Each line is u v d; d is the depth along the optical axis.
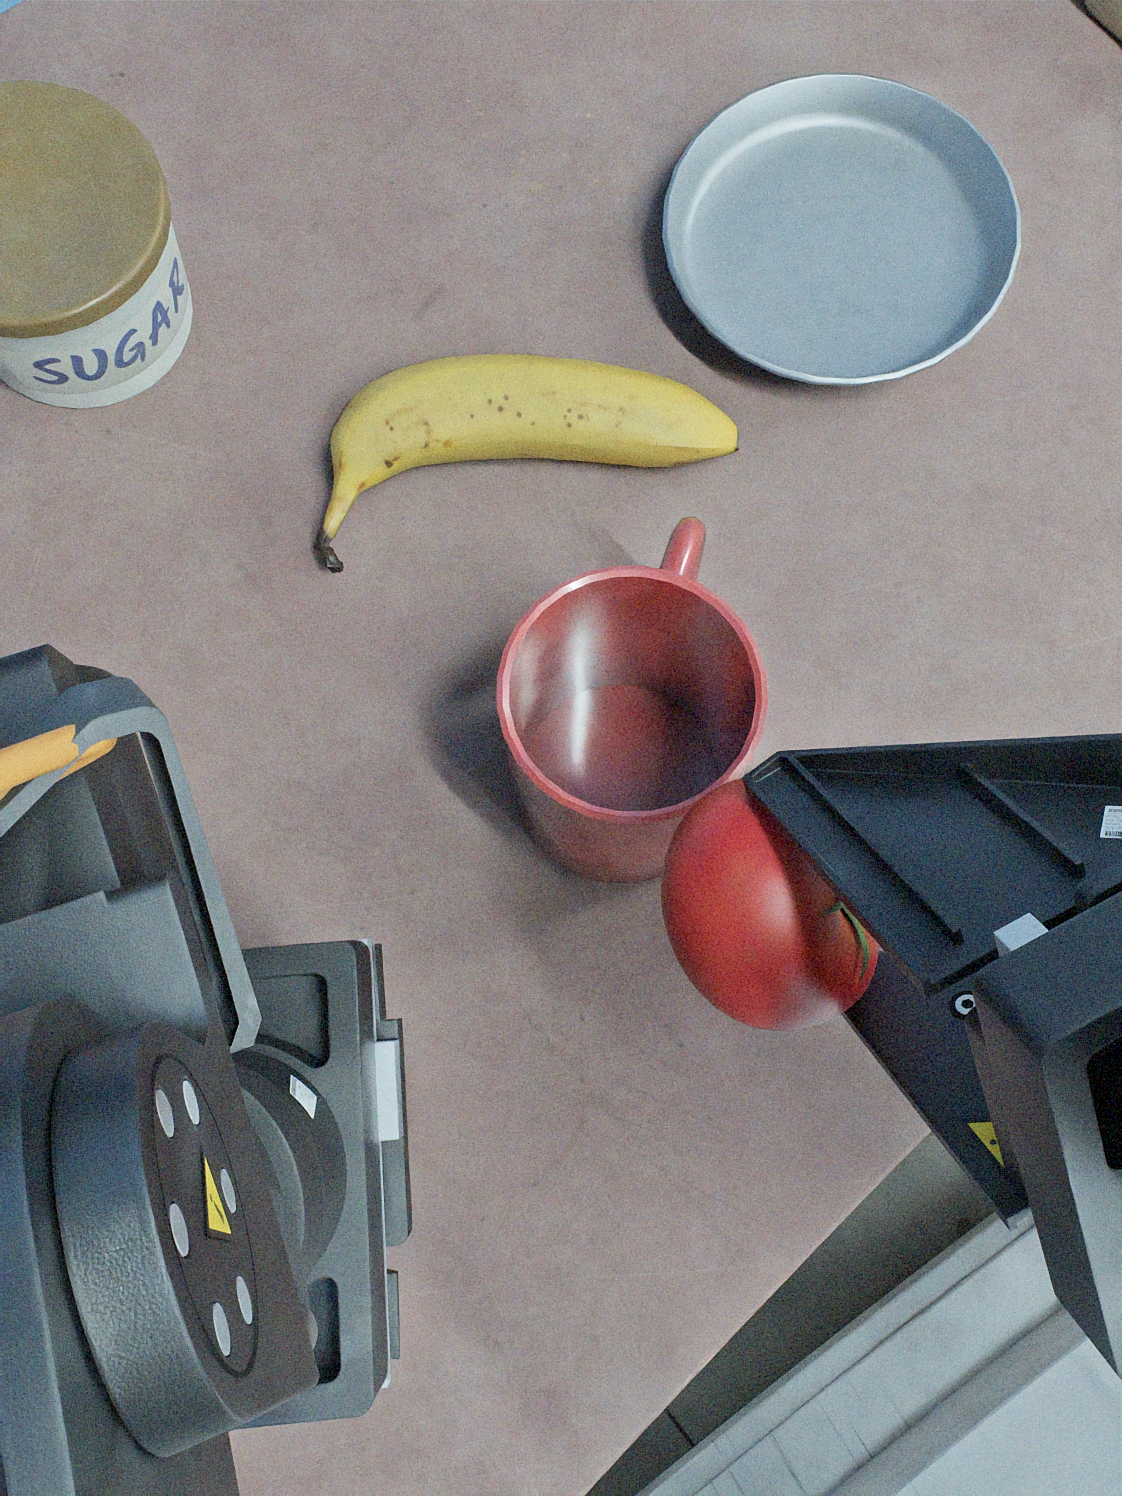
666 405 0.486
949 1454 1.003
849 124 0.553
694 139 0.533
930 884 0.270
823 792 0.294
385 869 0.469
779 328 0.527
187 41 0.575
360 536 0.508
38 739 0.203
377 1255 0.322
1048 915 0.255
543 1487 0.413
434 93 0.569
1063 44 0.576
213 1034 0.203
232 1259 0.174
